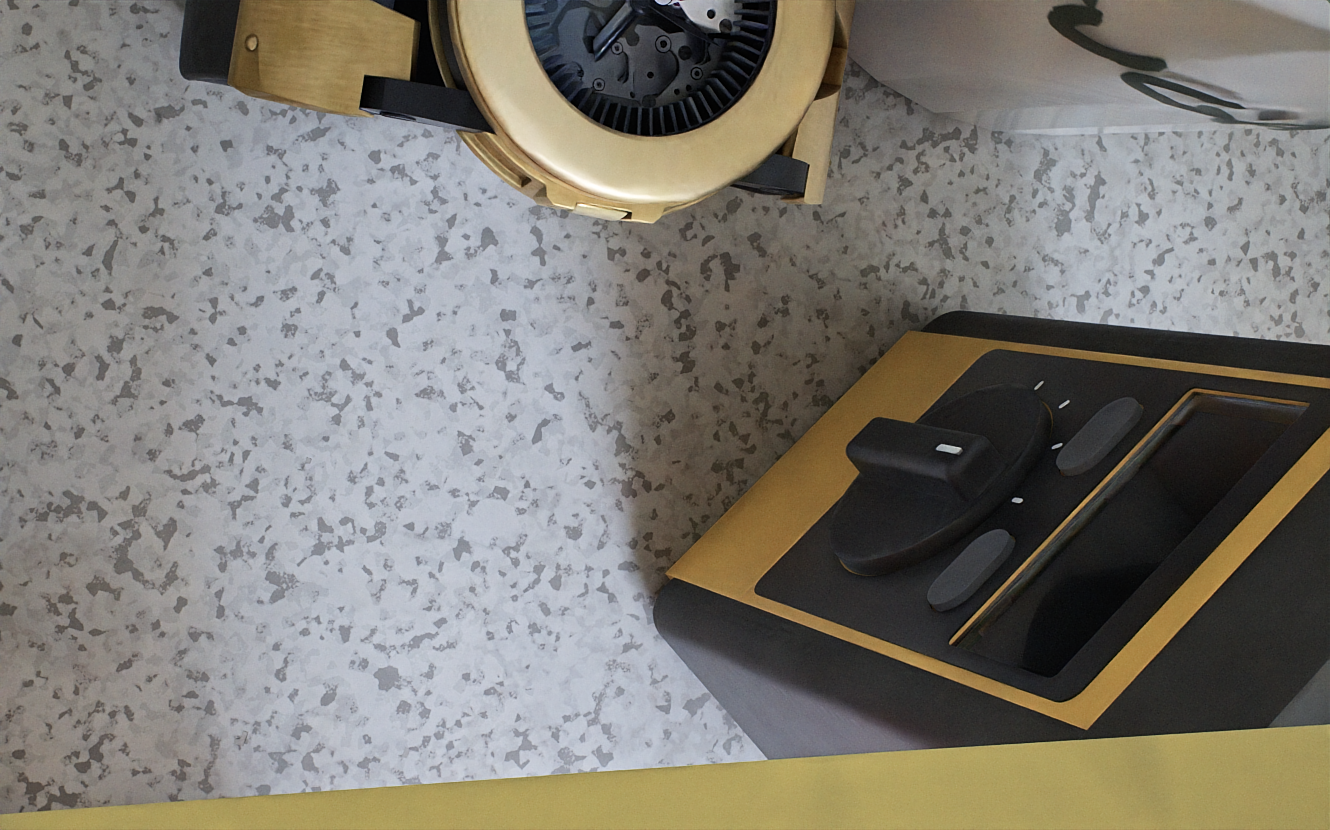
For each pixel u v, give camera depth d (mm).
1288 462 258
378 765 328
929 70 329
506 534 332
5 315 305
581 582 337
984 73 318
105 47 307
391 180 323
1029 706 254
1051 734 247
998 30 303
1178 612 249
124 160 309
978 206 356
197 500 316
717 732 346
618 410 337
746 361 344
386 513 326
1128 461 282
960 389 325
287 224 318
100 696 314
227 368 316
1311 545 243
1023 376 315
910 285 352
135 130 310
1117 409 289
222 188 314
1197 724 232
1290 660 231
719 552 335
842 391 350
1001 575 279
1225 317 373
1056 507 283
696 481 342
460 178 326
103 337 310
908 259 352
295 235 318
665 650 342
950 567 286
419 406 326
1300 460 257
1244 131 372
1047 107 321
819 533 318
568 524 336
